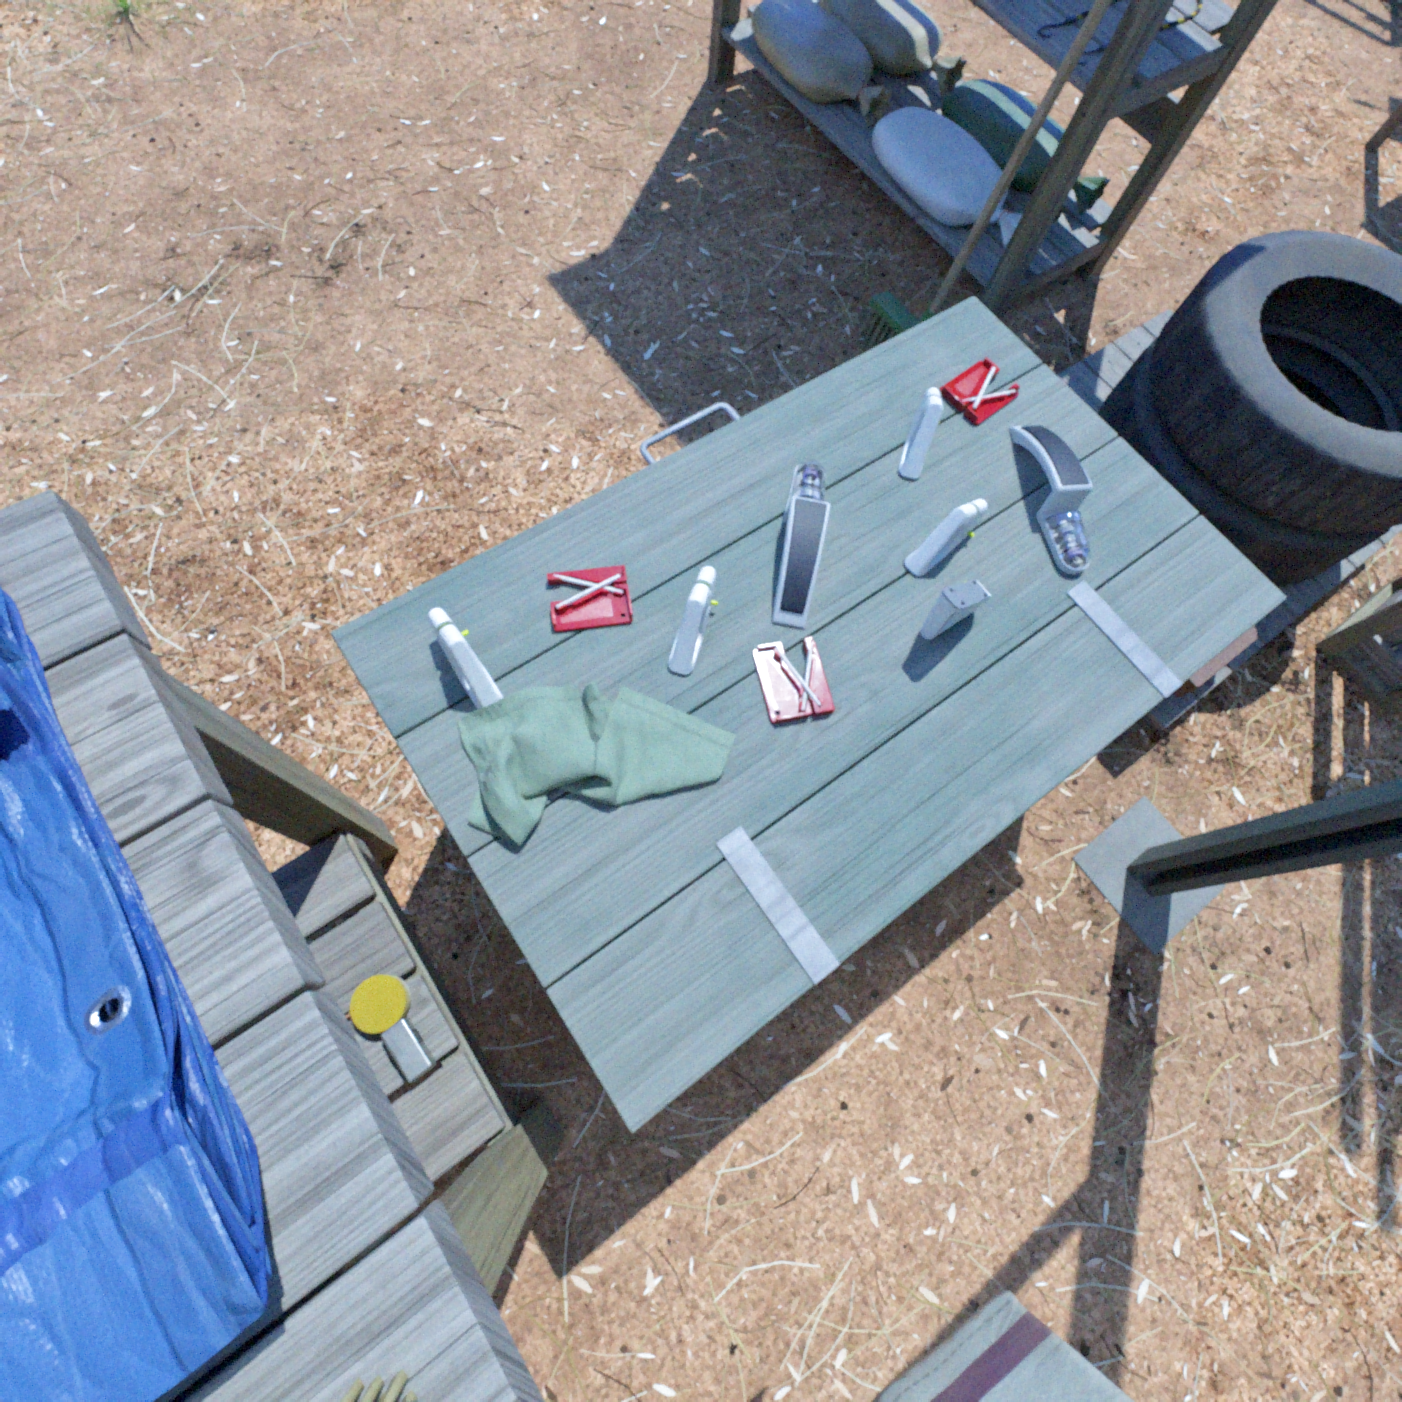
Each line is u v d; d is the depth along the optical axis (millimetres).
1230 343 1258
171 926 445
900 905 766
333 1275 423
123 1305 332
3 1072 383
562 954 720
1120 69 1319
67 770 461
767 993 724
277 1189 403
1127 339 1767
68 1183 346
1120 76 1335
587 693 791
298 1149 411
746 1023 713
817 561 855
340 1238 398
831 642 869
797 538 853
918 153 1776
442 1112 952
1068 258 1815
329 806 1003
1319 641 1626
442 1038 982
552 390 1697
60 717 484
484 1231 620
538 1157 933
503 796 732
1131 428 1475
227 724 789
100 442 1543
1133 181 1766
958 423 1006
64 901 419
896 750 827
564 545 884
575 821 768
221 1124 396
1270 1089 1288
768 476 947
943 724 844
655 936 734
